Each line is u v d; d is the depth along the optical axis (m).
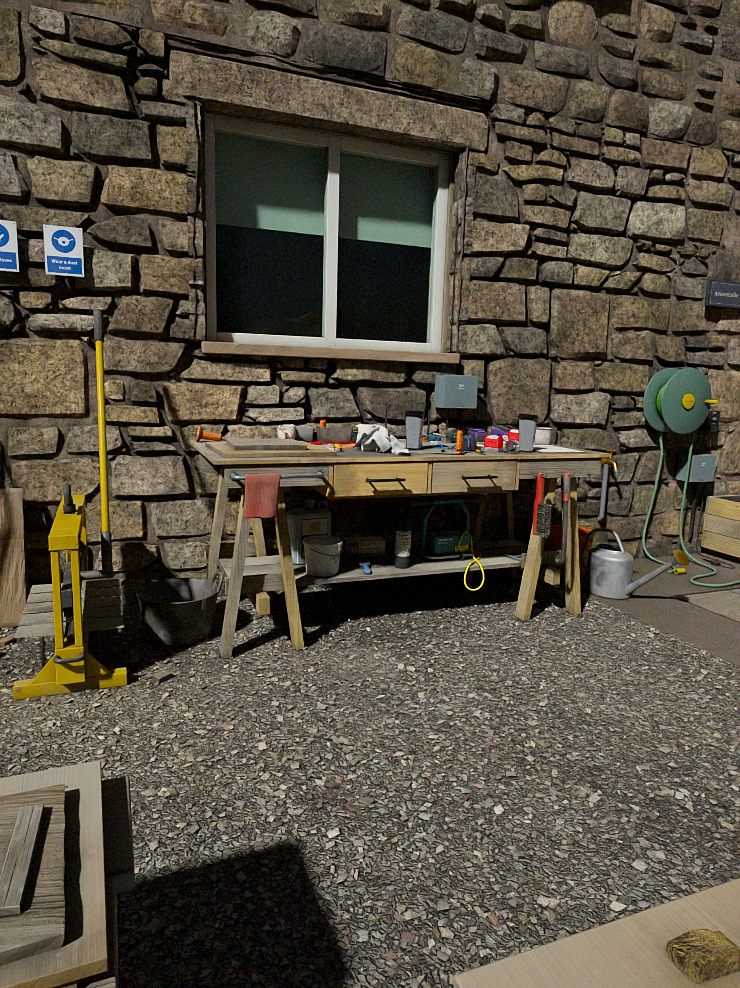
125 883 0.899
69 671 2.237
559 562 2.984
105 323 2.955
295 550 2.990
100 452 2.583
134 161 2.883
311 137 3.247
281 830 1.626
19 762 1.878
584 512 4.095
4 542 2.845
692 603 3.458
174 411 3.108
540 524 2.869
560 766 1.940
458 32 3.304
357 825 1.656
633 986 0.408
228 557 3.166
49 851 0.836
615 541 4.261
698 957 0.416
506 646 2.807
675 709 2.305
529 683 2.465
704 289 4.167
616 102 3.701
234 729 2.079
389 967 1.257
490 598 3.415
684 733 2.139
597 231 3.829
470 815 1.708
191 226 2.990
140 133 2.853
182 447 3.179
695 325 4.184
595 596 3.508
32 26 2.662
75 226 2.835
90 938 0.735
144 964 1.250
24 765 1.865
